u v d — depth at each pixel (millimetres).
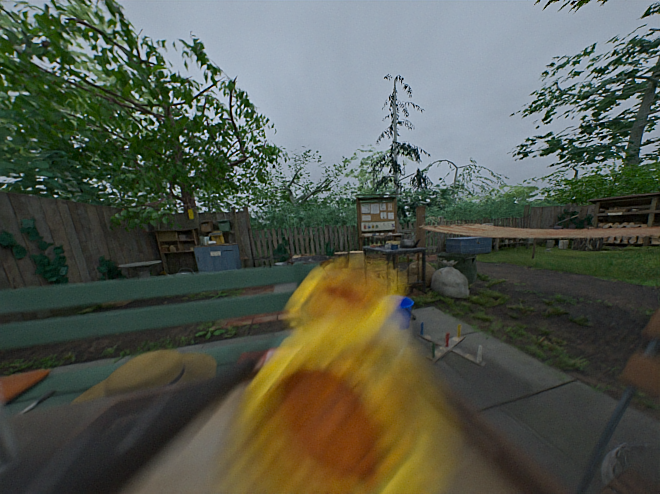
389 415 54
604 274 2477
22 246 1651
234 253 3356
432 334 1354
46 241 1856
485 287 2276
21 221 1693
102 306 2240
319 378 69
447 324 1478
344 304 101
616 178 5580
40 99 2432
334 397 63
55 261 1872
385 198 4179
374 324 82
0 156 2600
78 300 698
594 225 5069
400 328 197
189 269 3659
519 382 915
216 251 3227
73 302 694
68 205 2083
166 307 751
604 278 2385
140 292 741
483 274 2691
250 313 810
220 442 220
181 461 203
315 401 59
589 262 3000
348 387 66
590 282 2266
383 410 57
